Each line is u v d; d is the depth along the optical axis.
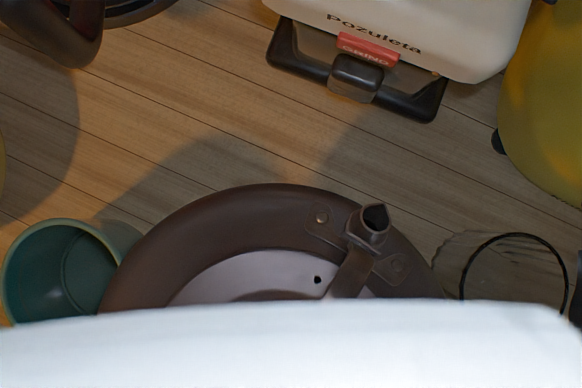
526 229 0.446
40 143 0.445
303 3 0.271
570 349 0.053
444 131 0.448
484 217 0.446
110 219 0.422
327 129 0.448
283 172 0.446
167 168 0.445
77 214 0.444
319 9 0.272
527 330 0.055
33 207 0.444
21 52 0.448
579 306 0.442
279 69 0.430
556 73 0.356
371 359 0.051
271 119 0.448
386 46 0.286
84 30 0.372
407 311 0.059
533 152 0.392
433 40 0.265
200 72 0.448
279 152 0.447
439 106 0.429
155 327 0.056
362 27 0.273
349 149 0.447
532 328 0.056
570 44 0.351
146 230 0.444
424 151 0.448
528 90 0.381
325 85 0.429
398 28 0.265
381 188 0.446
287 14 0.294
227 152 0.446
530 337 0.054
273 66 0.429
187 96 0.448
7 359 0.052
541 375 0.050
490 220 0.446
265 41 0.449
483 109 0.449
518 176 0.448
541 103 0.368
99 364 0.051
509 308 0.061
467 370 0.050
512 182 0.447
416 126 0.448
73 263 0.436
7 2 0.261
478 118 0.449
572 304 0.442
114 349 0.052
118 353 0.052
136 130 0.446
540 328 0.056
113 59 0.448
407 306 0.060
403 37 0.269
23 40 0.448
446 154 0.448
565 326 0.057
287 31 0.424
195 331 0.055
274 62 0.425
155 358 0.051
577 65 0.339
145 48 0.449
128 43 0.449
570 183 0.385
